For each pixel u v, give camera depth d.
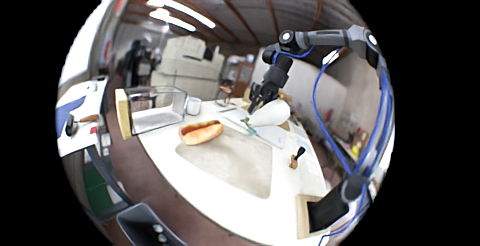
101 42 0.619
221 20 6.312
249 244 0.417
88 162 0.289
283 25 4.334
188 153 0.241
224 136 0.362
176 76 1.347
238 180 0.208
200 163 0.225
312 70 3.378
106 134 0.711
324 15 1.411
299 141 0.524
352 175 0.058
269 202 0.166
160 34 8.817
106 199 0.218
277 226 0.109
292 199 0.173
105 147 0.585
